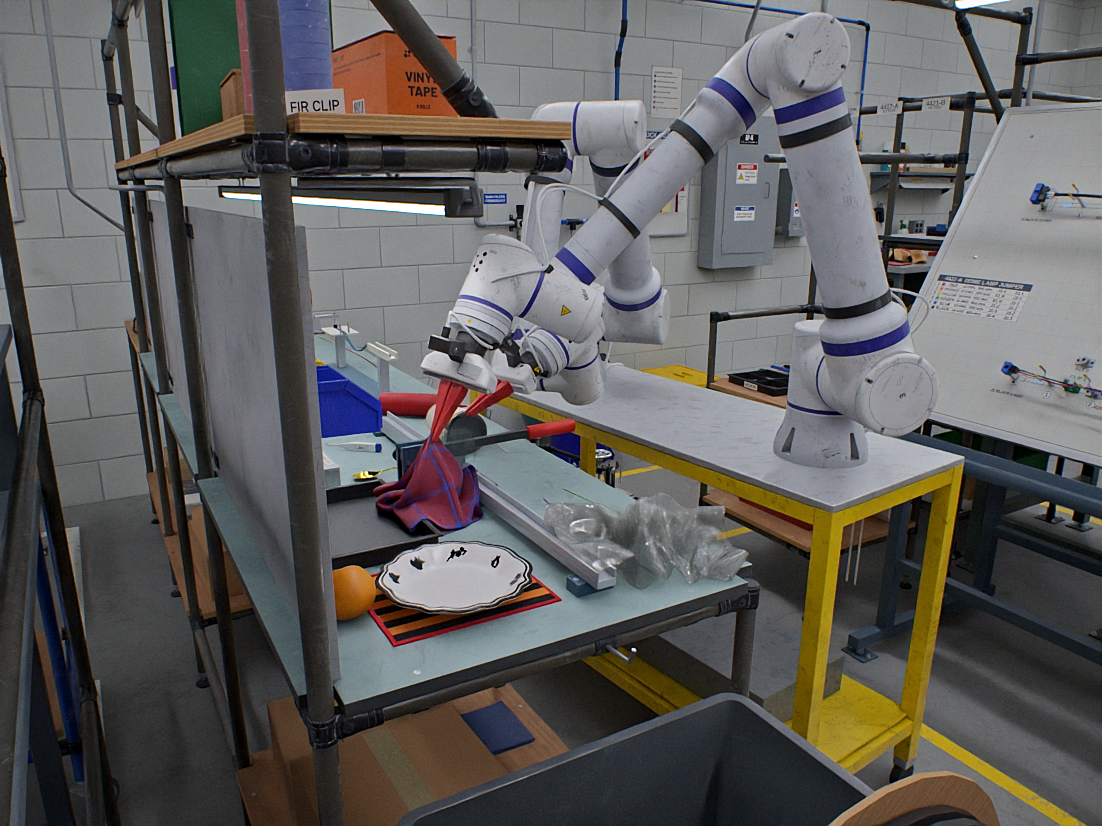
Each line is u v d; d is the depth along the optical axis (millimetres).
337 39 3852
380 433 1812
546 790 999
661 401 2228
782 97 1362
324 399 1056
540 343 1698
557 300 1388
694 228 5158
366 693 903
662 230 5022
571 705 2356
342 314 4194
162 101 1372
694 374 5050
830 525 1523
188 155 1164
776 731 1065
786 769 1056
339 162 747
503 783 967
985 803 695
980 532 3114
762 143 5064
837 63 1311
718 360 5531
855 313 1462
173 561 2702
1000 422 2162
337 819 924
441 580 1140
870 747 1857
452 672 944
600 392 1872
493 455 1691
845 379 1515
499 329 1369
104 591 2999
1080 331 2084
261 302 959
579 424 2100
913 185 5781
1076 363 2061
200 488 1512
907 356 1466
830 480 1639
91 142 3468
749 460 1758
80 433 3729
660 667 2130
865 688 2058
